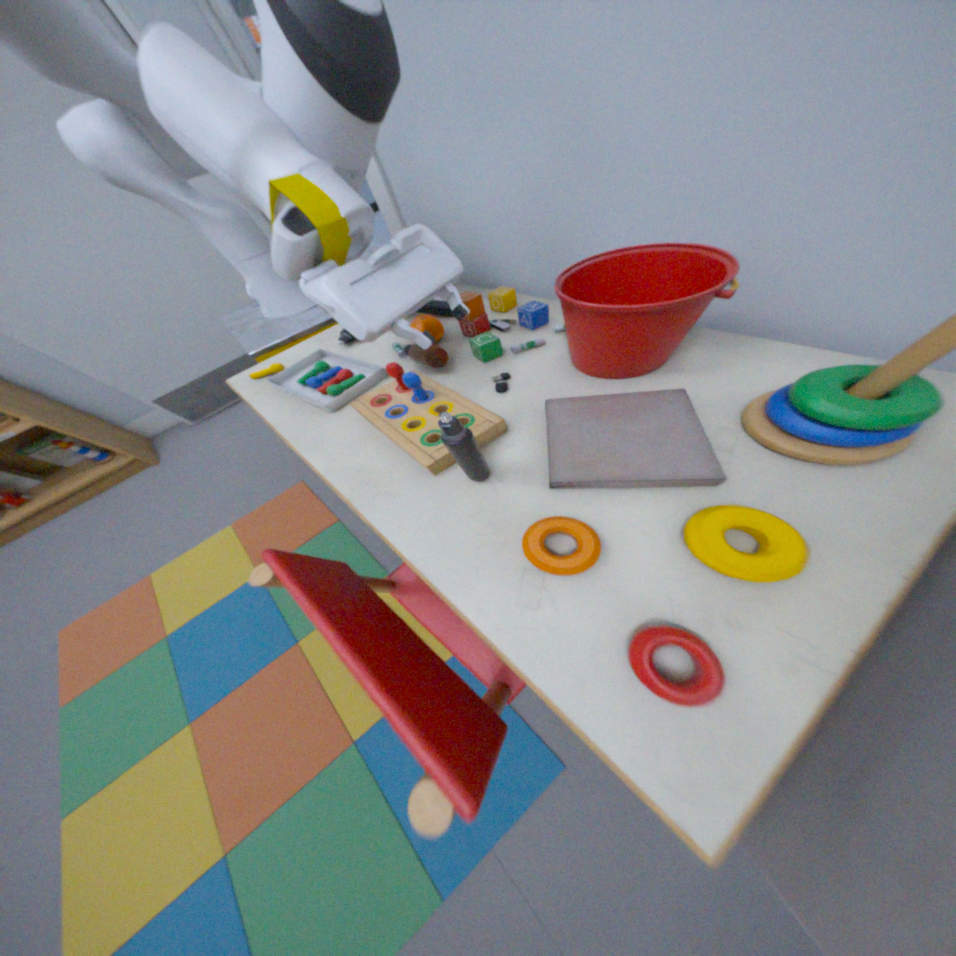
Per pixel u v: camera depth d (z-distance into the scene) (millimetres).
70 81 397
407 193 599
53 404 1177
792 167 283
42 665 860
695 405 341
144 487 1264
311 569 309
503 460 347
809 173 280
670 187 348
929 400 228
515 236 525
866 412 232
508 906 461
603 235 434
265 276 684
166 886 542
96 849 591
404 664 251
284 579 267
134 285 1075
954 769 166
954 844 146
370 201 3489
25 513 1174
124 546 1080
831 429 252
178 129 247
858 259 303
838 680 191
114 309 1081
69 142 472
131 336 1151
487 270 630
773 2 228
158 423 1475
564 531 266
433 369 486
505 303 532
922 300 298
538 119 374
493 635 242
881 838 166
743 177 307
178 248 1085
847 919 151
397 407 399
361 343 588
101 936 521
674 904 435
